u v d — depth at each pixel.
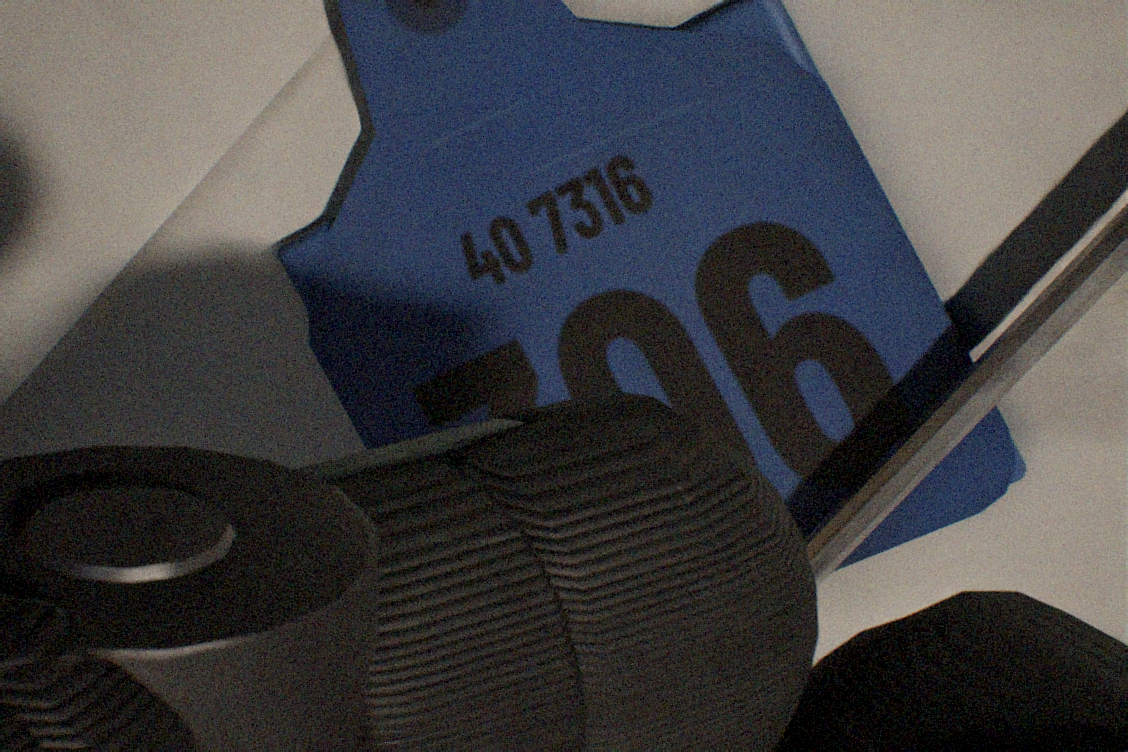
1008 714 0.145
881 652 0.152
